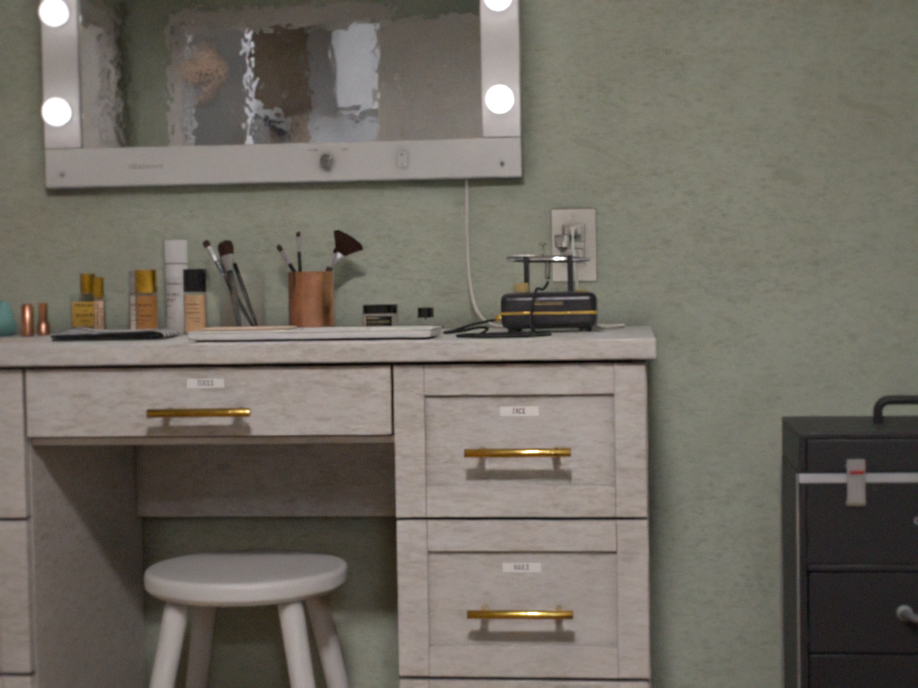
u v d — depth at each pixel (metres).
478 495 2.077
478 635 2.093
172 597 2.205
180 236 2.629
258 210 2.614
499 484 2.082
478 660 2.086
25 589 2.145
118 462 2.524
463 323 2.587
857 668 2.193
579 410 2.067
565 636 2.081
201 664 2.425
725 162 2.533
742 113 2.527
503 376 2.067
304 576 2.226
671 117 2.539
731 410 2.548
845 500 2.186
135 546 2.605
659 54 2.537
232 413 2.061
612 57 2.545
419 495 2.085
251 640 2.645
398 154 2.544
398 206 2.590
